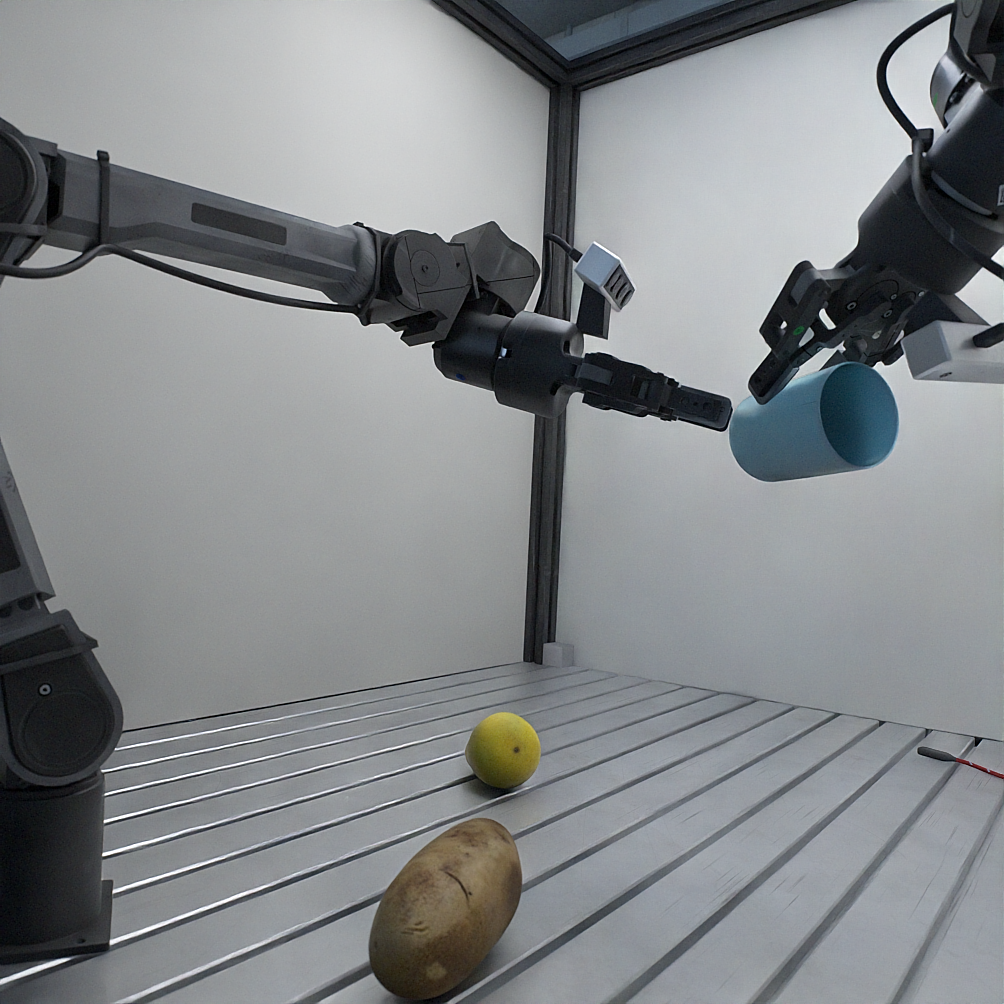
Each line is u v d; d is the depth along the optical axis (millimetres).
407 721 941
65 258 776
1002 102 399
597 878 547
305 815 634
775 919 497
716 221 1227
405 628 1154
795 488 1134
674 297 1267
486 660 1298
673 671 1239
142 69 829
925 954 480
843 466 507
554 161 1383
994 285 986
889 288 484
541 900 511
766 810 694
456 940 383
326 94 1018
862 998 412
